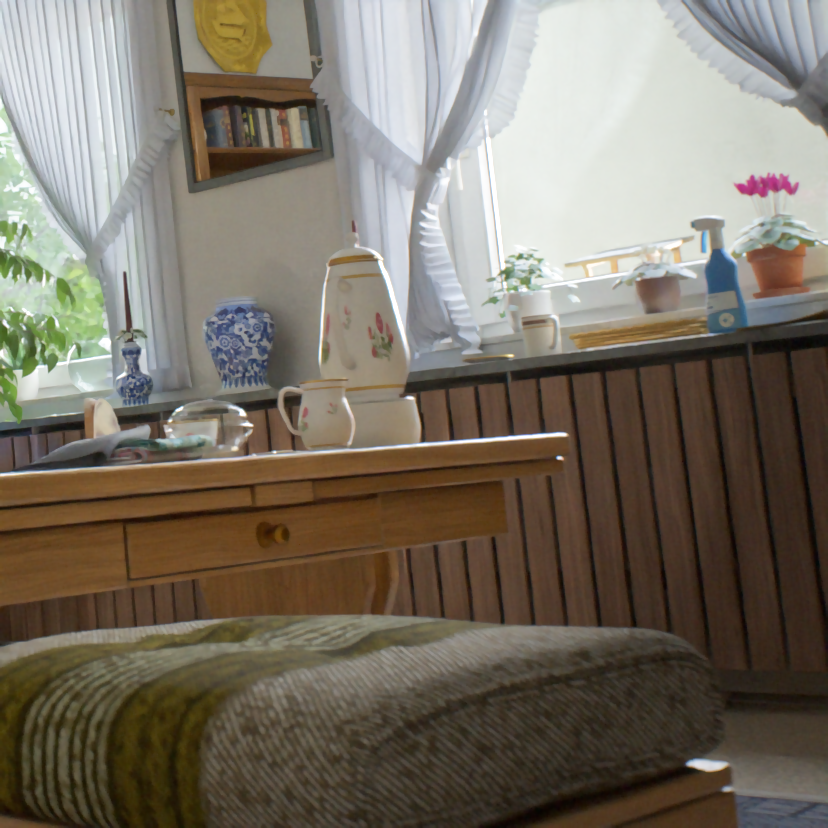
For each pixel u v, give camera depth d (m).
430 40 3.895
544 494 3.418
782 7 3.286
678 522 3.191
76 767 1.086
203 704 1.022
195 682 1.059
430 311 3.913
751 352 3.105
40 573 1.662
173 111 4.672
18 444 4.733
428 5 3.887
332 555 1.966
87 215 4.858
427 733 0.961
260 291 4.404
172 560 1.785
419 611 3.651
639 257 3.612
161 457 1.876
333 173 4.224
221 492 1.801
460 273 4.156
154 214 4.682
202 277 4.571
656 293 3.572
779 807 2.297
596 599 3.335
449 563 3.593
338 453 1.927
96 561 1.715
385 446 2.210
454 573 3.583
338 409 2.054
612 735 1.064
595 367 3.640
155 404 4.290
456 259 4.166
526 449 2.185
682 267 3.618
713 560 3.135
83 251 4.869
